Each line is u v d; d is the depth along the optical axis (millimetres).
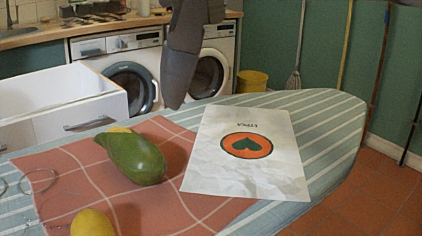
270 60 2911
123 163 389
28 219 327
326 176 440
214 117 609
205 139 528
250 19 2972
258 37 2955
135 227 340
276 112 639
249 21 2991
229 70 2343
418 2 93
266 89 3038
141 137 410
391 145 2076
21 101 1103
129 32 1762
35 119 741
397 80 1935
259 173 441
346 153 499
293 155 490
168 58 135
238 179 428
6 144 703
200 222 353
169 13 2000
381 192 1724
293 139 537
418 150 1904
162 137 534
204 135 541
